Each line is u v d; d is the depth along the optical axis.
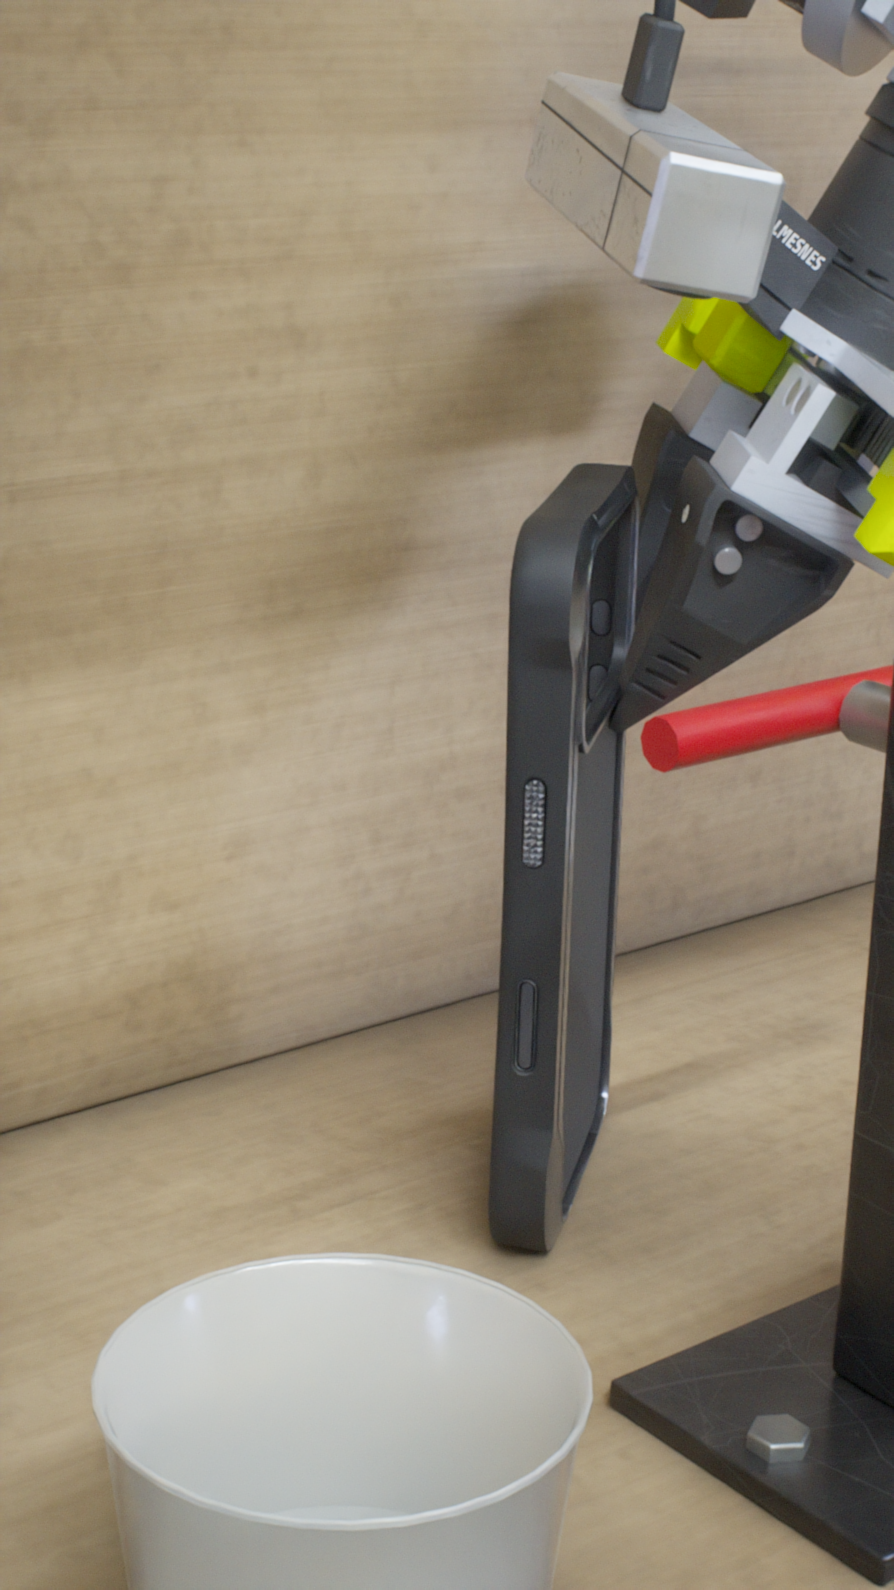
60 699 0.552
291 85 0.546
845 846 0.730
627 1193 0.555
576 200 0.508
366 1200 0.549
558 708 0.482
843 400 0.500
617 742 0.556
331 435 0.578
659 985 0.666
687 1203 0.551
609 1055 0.580
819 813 0.719
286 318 0.561
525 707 0.483
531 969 0.501
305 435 0.573
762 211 0.468
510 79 0.582
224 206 0.544
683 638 0.522
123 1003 0.584
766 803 0.704
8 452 0.527
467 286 0.590
